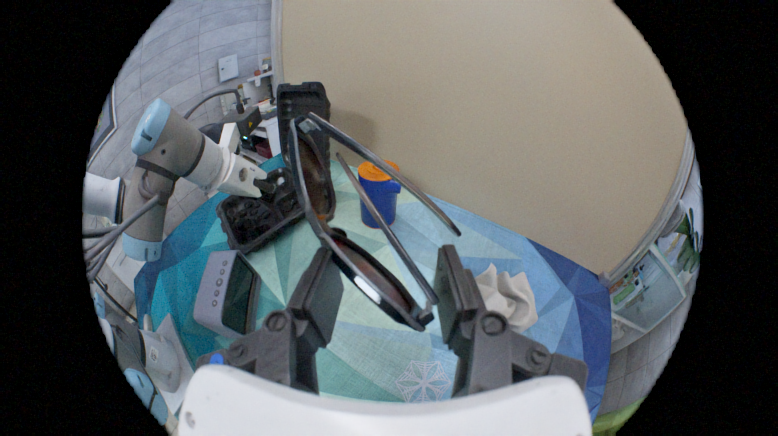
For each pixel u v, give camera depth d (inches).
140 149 2.10
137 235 2.41
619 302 14.70
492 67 9.38
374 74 14.03
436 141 15.51
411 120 15.42
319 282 2.81
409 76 12.86
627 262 8.39
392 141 17.76
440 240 15.28
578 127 8.14
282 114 15.78
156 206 3.40
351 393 7.27
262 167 22.59
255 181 10.37
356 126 18.69
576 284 11.84
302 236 14.73
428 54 10.92
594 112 6.60
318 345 2.56
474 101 11.75
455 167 16.07
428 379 8.02
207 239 13.26
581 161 9.28
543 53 6.55
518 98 9.81
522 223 15.38
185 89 24.96
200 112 35.14
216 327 6.03
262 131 34.14
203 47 20.77
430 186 18.72
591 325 8.64
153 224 3.28
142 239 2.66
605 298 10.08
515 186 13.93
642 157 4.77
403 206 17.96
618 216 8.59
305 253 13.61
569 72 6.22
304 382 1.97
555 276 12.67
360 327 10.17
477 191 16.27
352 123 18.69
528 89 8.97
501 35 7.35
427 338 9.85
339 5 9.83
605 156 7.60
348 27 11.48
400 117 15.74
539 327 9.69
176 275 9.70
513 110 10.57
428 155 16.76
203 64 25.46
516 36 6.81
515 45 7.35
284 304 10.58
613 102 4.92
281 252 13.44
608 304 9.50
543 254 14.44
